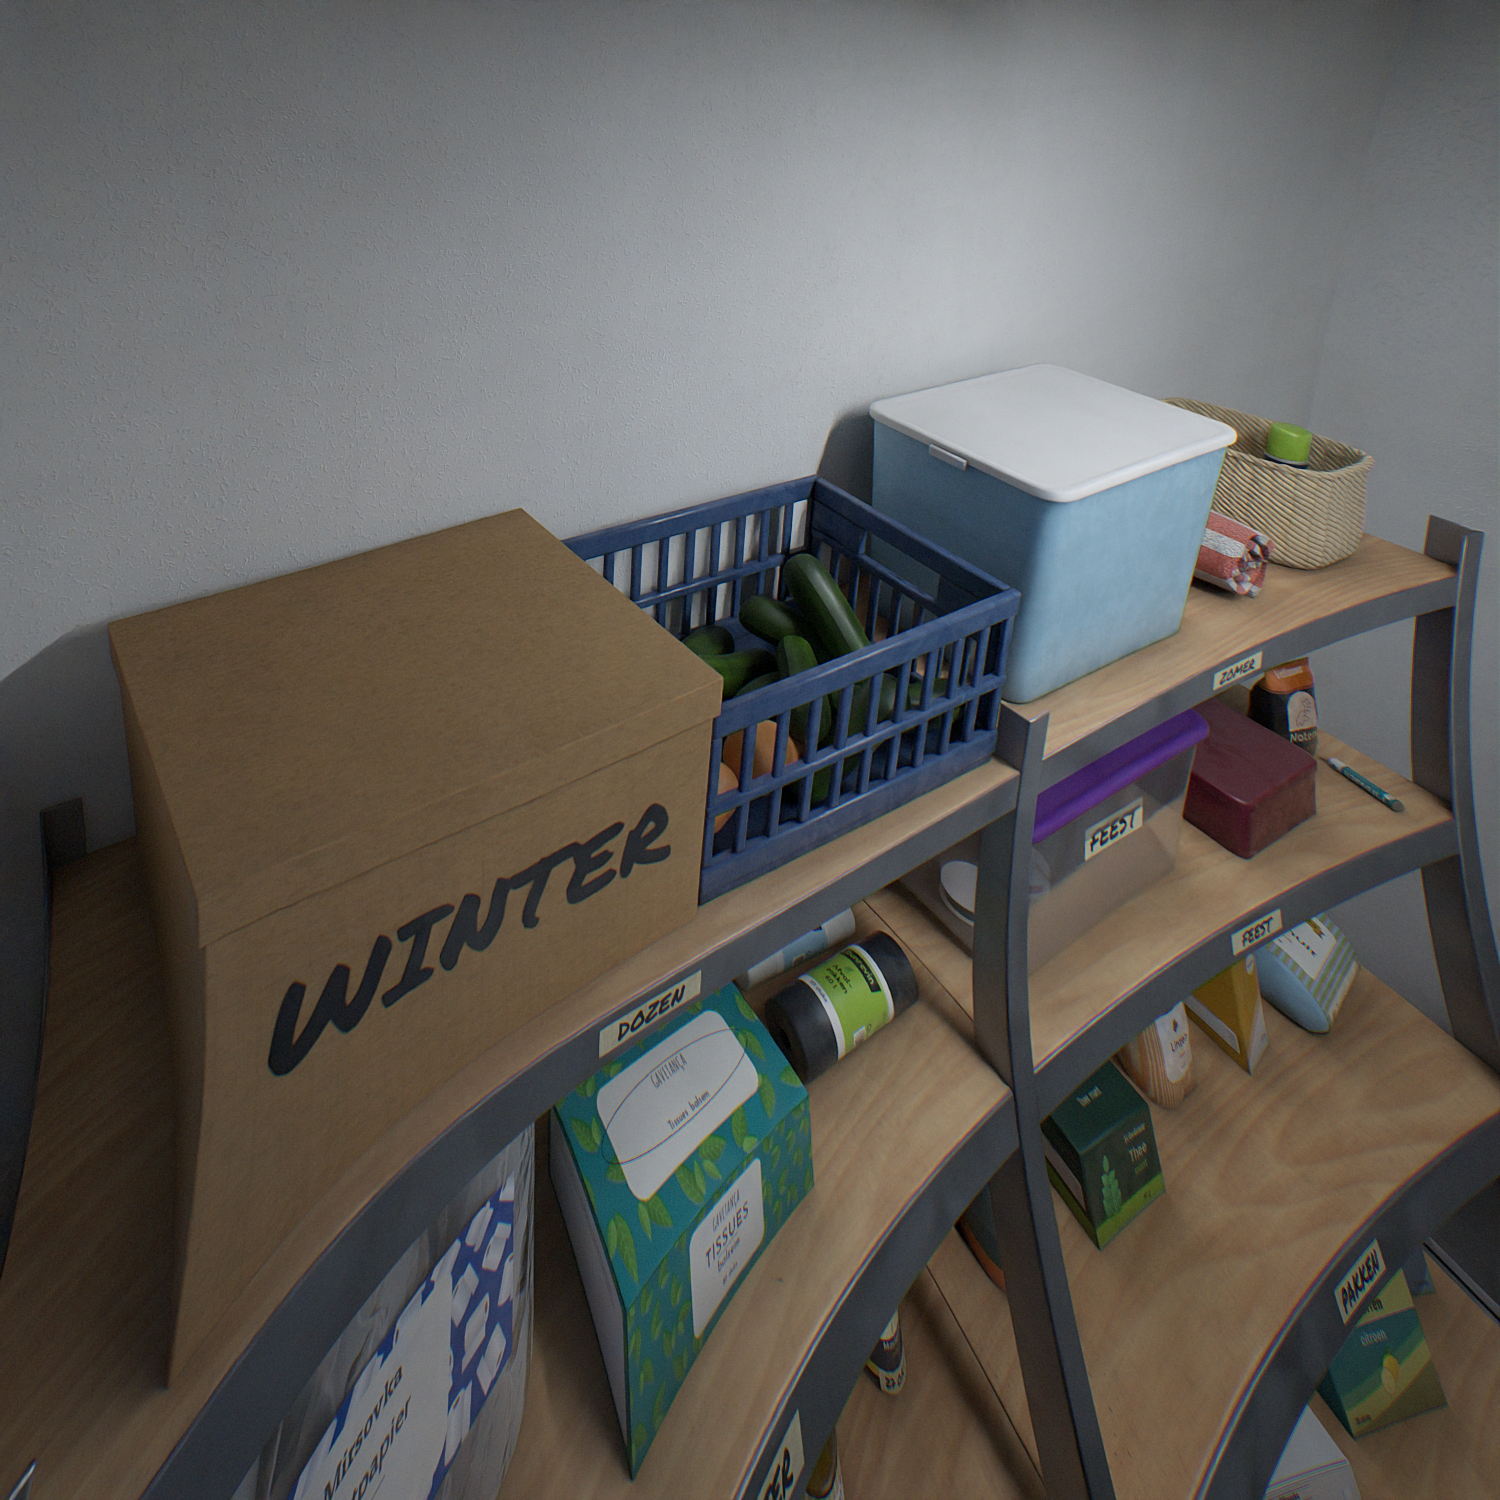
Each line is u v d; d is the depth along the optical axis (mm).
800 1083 959
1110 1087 1318
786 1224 946
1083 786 1141
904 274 1267
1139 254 1543
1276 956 1513
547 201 980
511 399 1005
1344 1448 1533
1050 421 1180
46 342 776
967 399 1248
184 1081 652
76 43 745
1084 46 1366
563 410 1041
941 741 944
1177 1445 1206
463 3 894
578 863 724
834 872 860
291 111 836
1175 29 1475
